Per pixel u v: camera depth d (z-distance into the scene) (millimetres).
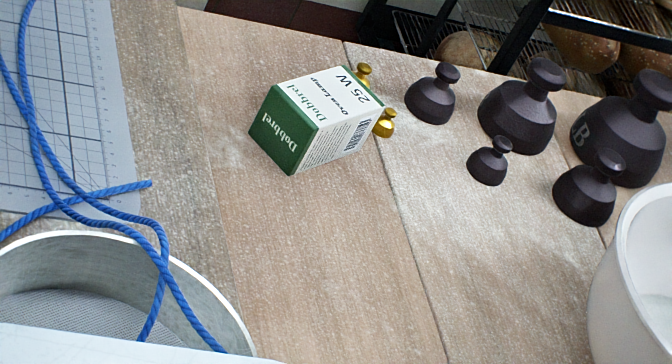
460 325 1014
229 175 1025
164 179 853
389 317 988
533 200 1166
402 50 2775
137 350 539
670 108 1209
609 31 2209
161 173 856
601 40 2358
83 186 815
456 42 2466
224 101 1086
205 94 1082
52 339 525
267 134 1054
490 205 1135
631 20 2458
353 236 1035
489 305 1044
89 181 820
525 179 1183
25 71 859
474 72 1272
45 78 869
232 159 1040
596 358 966
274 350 918
